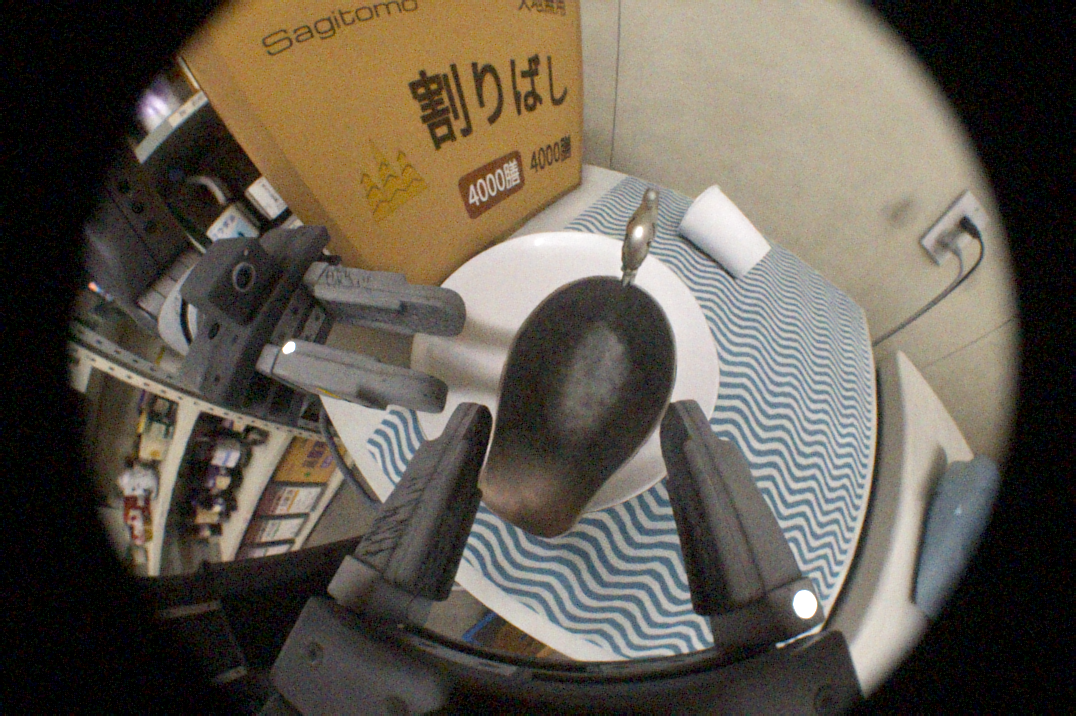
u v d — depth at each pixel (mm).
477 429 86
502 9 70
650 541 125
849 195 145
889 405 140
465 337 203
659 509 135
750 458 139
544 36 108
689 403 76
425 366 188
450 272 231
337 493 874
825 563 75
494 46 96
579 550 129
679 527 56
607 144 378
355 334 231
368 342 223
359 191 113
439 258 209
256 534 428
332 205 103
